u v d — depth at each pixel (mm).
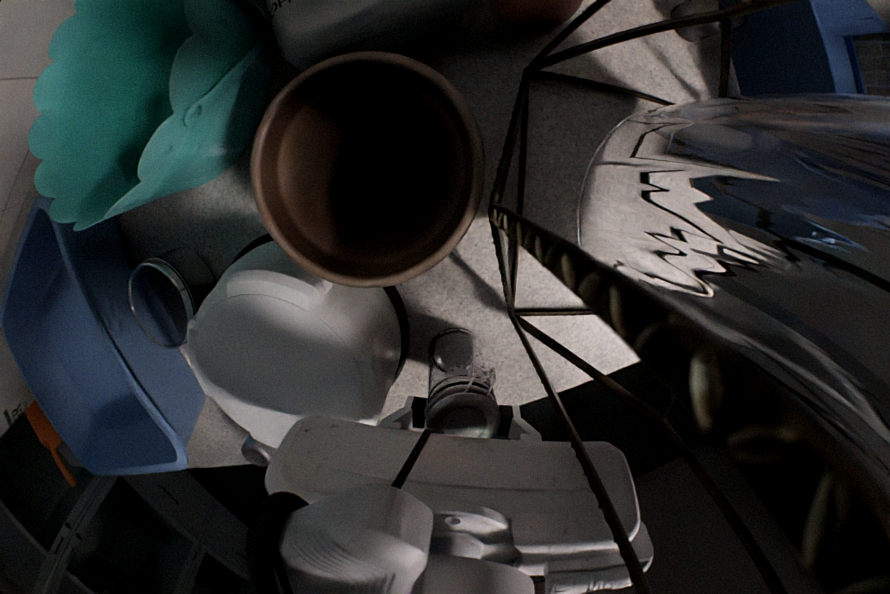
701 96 212
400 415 202
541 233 71
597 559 111
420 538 67
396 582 65
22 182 129
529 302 275
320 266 151
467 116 129
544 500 137
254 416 208
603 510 100
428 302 268
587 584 98
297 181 161
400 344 263
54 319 225
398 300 260
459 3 139
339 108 154
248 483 1562
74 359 252
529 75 194
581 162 233
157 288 191
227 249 235
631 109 218
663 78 206
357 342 196
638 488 1736
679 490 1577
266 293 175
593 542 110
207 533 1272
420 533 68
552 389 173
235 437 314
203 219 222
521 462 159
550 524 121
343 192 209
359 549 59
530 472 153
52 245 163
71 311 226
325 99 140
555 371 306
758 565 77
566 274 56
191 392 256
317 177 181
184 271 204
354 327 196
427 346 283
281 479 122
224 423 305
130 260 219
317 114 146
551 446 171
